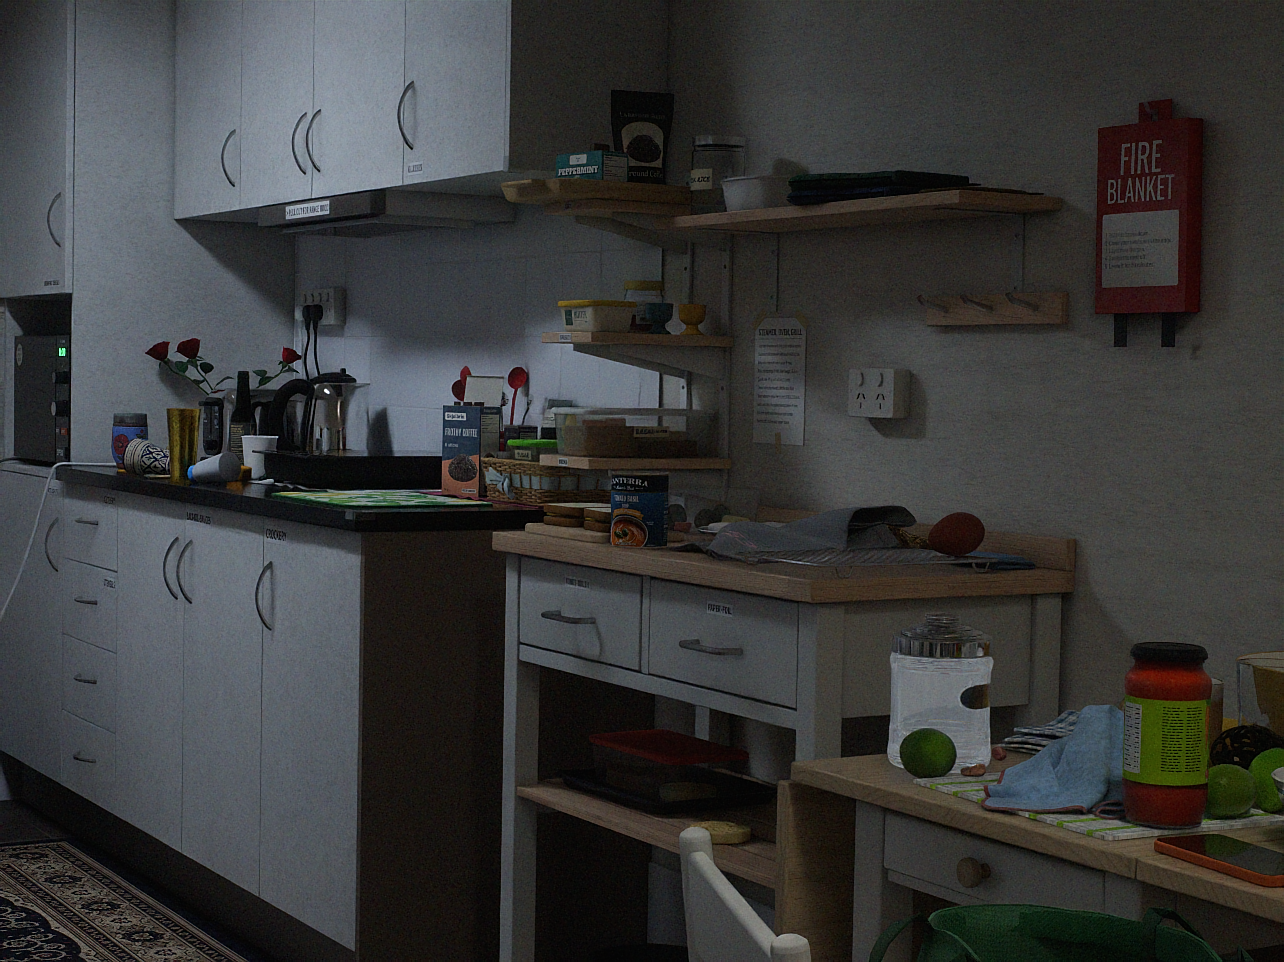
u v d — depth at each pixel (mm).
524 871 3653
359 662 3797
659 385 4063
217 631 4381
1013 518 3226
